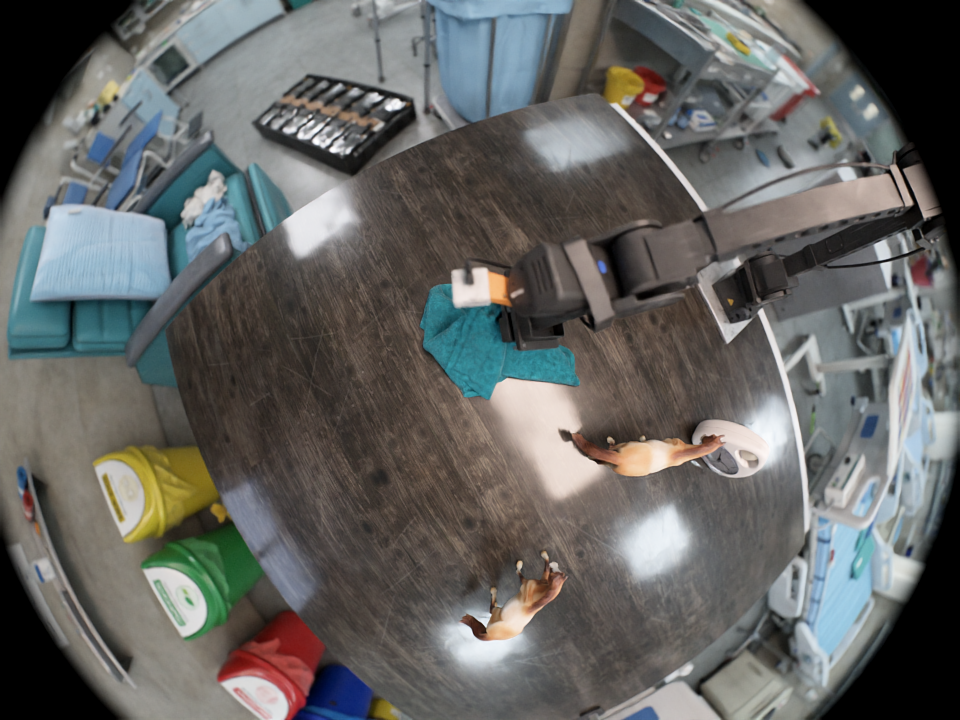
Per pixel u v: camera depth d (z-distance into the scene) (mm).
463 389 499
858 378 1240
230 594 789
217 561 819
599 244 274
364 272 529
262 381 515
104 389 841
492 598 458
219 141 1362
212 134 665
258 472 502
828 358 1251
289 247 534
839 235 179
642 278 241
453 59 809
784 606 774
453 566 491
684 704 400
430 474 504
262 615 1138
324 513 498
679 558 488
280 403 512
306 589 483
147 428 1093
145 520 640
